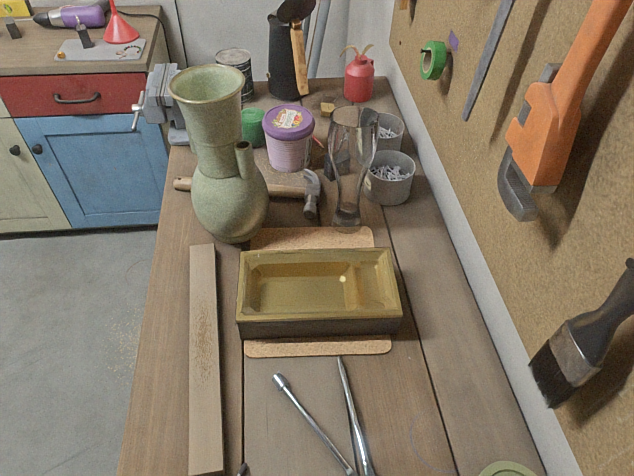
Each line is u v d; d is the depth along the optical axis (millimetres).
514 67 588
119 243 2040
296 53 1105
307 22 1730
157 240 912
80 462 1448
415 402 703
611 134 431
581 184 476
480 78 577
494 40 543
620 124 419
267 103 1239
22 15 1690
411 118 1143
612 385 452
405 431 675
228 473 635
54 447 1477
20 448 1474
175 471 636
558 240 520
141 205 1947
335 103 1242
